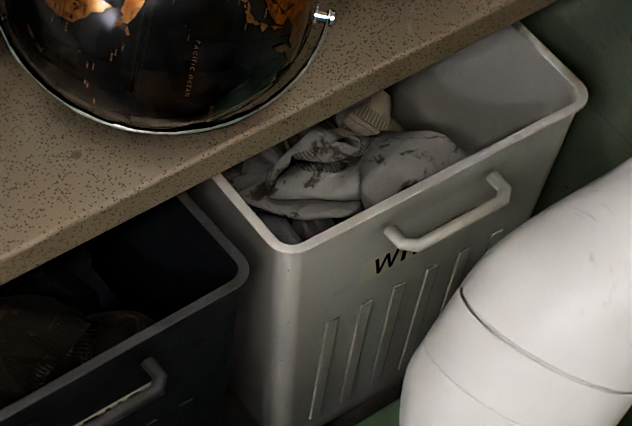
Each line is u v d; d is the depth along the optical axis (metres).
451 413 0.691
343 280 1.619
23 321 1.558
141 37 0.984
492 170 1.605
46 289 1.728
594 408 0.683
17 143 1.118
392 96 1.944
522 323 0.674
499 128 1.768
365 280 1.653
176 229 1.562
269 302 1.620
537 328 0.671
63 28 0.997
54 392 1.399
